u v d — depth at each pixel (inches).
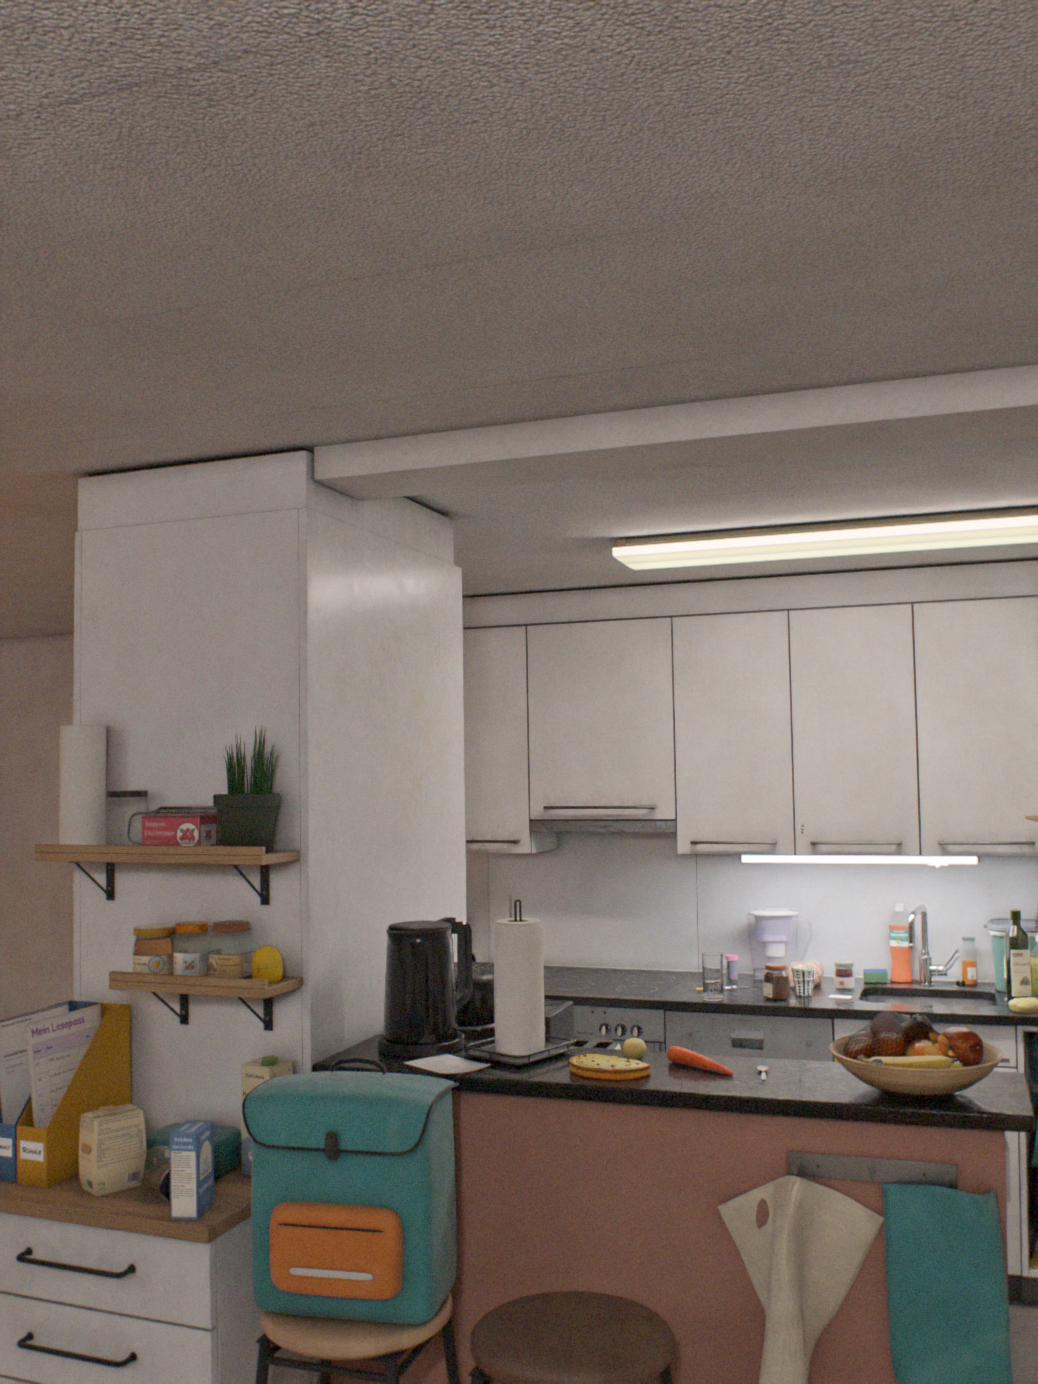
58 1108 89.86
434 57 43.95
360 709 103.62
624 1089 85.24
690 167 52.52
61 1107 90.17
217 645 98.25
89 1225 83.68
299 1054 93.99
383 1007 105.73
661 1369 72.68
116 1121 87.77
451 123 48.60
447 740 121.13
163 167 51.63
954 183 54.11
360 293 66.05
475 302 67.64
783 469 107.15
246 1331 84.44
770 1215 82.28
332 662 99.21
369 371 79.10
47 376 78.61
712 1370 83.10
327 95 46.34
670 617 171.49
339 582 100.80
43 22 41.18
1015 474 109.89
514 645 177.90
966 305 68.84
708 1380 83.16
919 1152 79.27
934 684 157.84
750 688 165.95
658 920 182.22
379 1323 78.16
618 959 184.01
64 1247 84.96
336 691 99.69
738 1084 85.55
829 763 161.91
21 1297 86.11
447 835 120.32
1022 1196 142.86
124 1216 82.72
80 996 101.28
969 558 155.27
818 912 174.36
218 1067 96.40
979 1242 76.19
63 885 219.93
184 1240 81.63
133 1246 82.99
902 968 167.11
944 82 45.89
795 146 50.77
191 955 93.39
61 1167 89.86
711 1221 83.65
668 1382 78.36
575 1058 91.41
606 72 45.11
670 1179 84.76
